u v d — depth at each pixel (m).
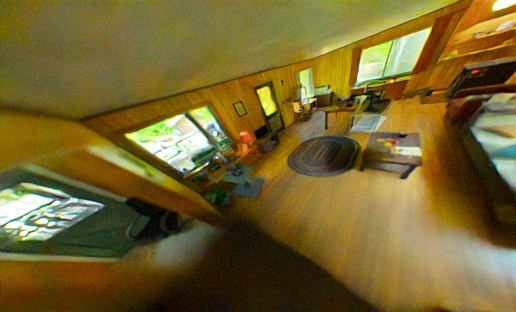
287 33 0.900
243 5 0.442
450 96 2.942
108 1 0.277
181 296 0.155
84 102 0.870
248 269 0.158
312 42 1.565
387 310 0.893
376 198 1.564
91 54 0.424
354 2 0.761
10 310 0.147
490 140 1.413
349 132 2.911
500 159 1.206
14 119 0.546
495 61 2.472
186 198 1.335
